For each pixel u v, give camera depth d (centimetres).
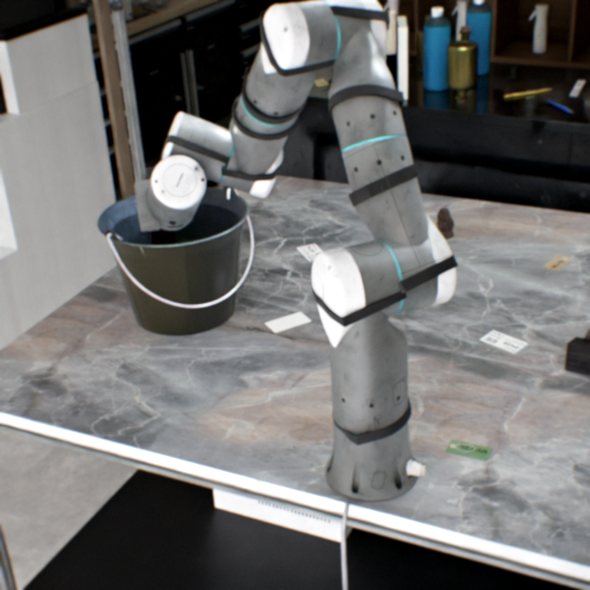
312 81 162.8
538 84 301.0
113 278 240.2
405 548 236.8
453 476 167.4
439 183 294.6
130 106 233.1
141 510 253.9
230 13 546.7
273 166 182.5
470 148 285.0
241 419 185.2
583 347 190.8
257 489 170.2
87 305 228.5
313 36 149.4
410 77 314.5
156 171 177.2
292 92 161.6
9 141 342.6
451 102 289.4
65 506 292.2
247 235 258.6
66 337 215.8
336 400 159.2
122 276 211.9
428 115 286.3
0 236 356.7
